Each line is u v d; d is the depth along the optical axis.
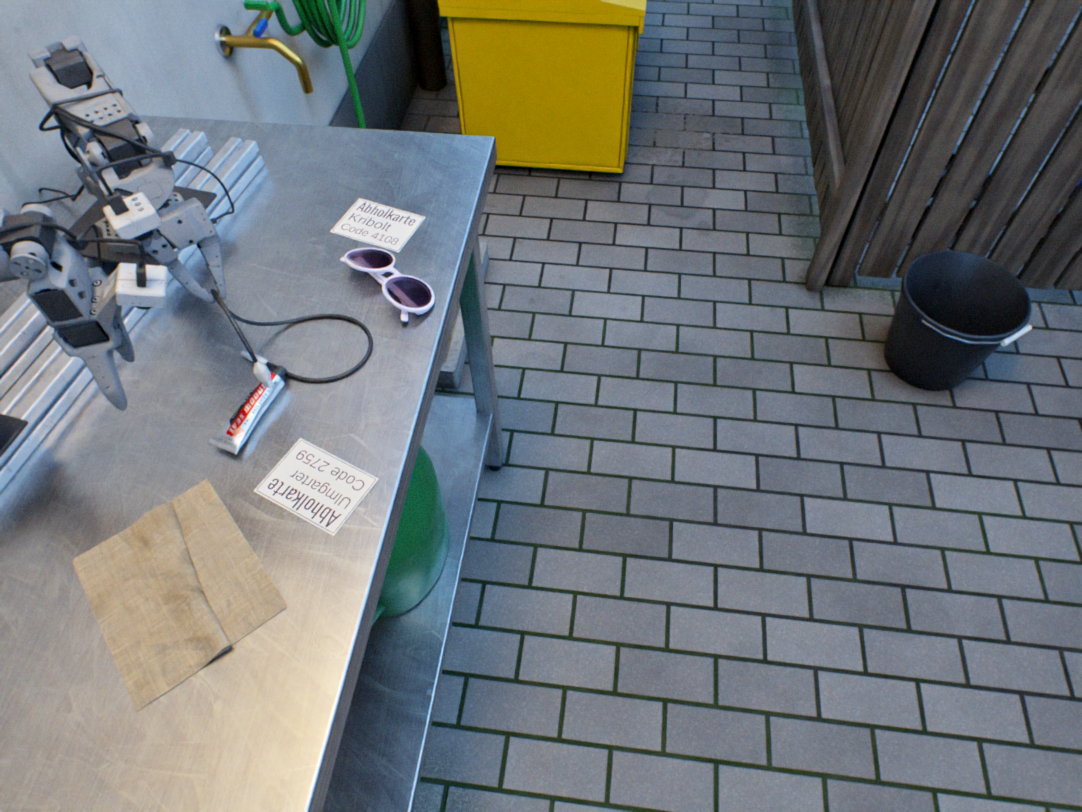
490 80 2.198
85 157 0.657
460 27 2.080
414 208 1.033
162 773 0.619
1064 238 1.894
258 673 0.666
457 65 2.176
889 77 1.607
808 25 2.457
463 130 2.348
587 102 2.215
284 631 0.688
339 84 2.096
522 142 2.356
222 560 0.729
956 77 1.601
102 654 0.678
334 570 0.722
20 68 1.016
